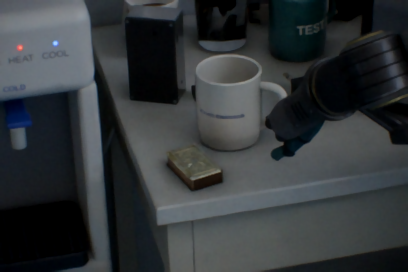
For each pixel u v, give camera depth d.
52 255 1.551
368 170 1.413
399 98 1.157
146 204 1.556
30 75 1.397
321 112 1.236
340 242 1.473
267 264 1.462
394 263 2.146
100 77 1.829
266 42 1.715
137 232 1.982
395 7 1.449
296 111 1.281
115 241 1.947
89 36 1.400
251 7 1.760
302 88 1.245
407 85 1.149
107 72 1.651
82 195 1.556
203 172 1.387
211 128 1.446
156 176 1.417
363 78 1.149
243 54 1.685
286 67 1.646
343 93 1.201
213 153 1.457
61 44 1.388
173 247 1.414
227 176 1.412
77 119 1.470
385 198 1.457
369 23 1.477
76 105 1.456
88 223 1.531
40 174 1.600
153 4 1.692
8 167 1.583
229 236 1.428
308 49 1.645
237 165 1.432
